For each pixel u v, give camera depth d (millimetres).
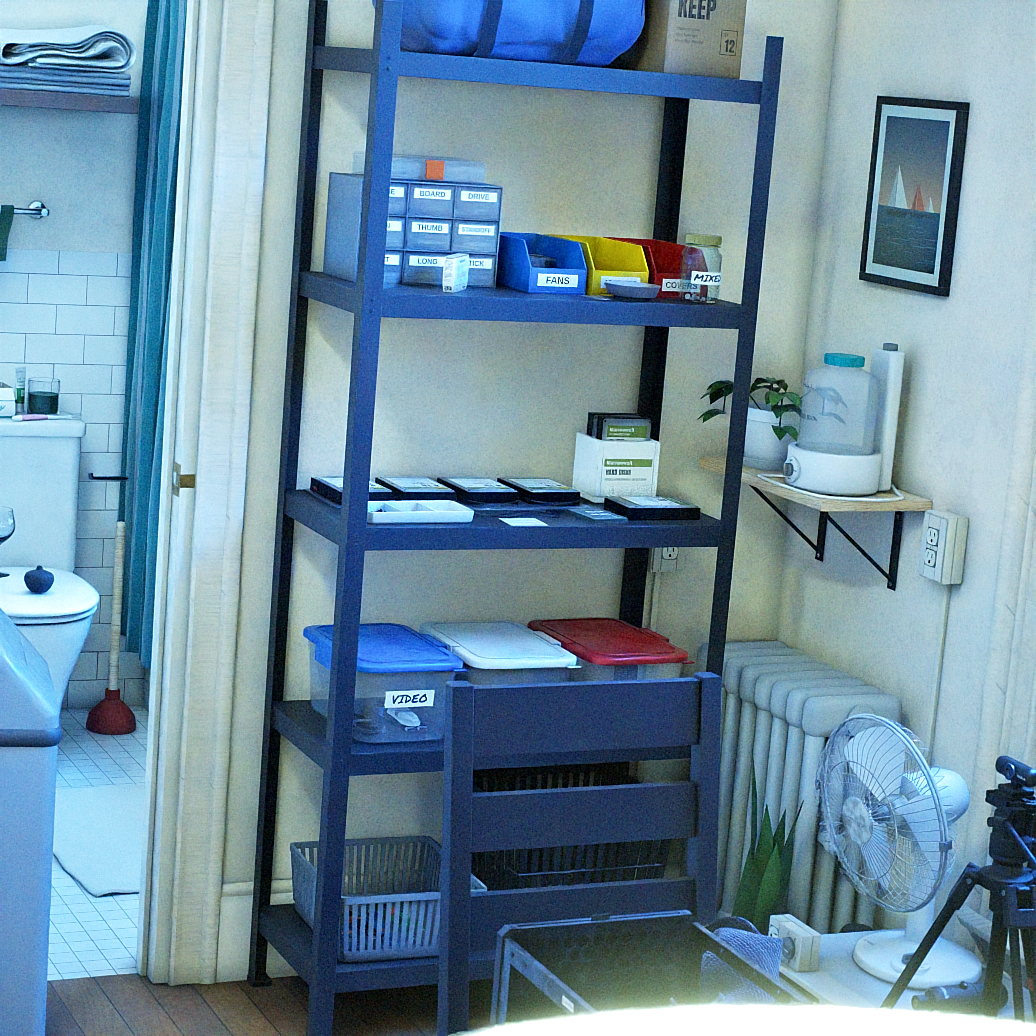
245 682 4494
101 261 6161
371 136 3996
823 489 4403
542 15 4136
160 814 4486
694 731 3394
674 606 4848
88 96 5828
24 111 6005
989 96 4285
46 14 5980
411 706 4267
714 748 3403
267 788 4531
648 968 2614
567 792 3316
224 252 4302
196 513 4375
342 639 4141
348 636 4145
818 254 4803
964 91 4353
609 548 4759
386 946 4326
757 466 4657
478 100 4458
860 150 4664
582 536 4300
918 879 4055
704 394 4678
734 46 4311
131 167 6145
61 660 5641
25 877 3959
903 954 4024
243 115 4266
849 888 4495
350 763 4198
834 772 4017
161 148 5951
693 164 4669
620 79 4155
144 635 5987
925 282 4444
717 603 4440
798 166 4767
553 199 4561
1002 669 4216
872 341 4629
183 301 4341
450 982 3250
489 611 4677
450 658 4301
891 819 3988
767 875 4338
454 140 4454
